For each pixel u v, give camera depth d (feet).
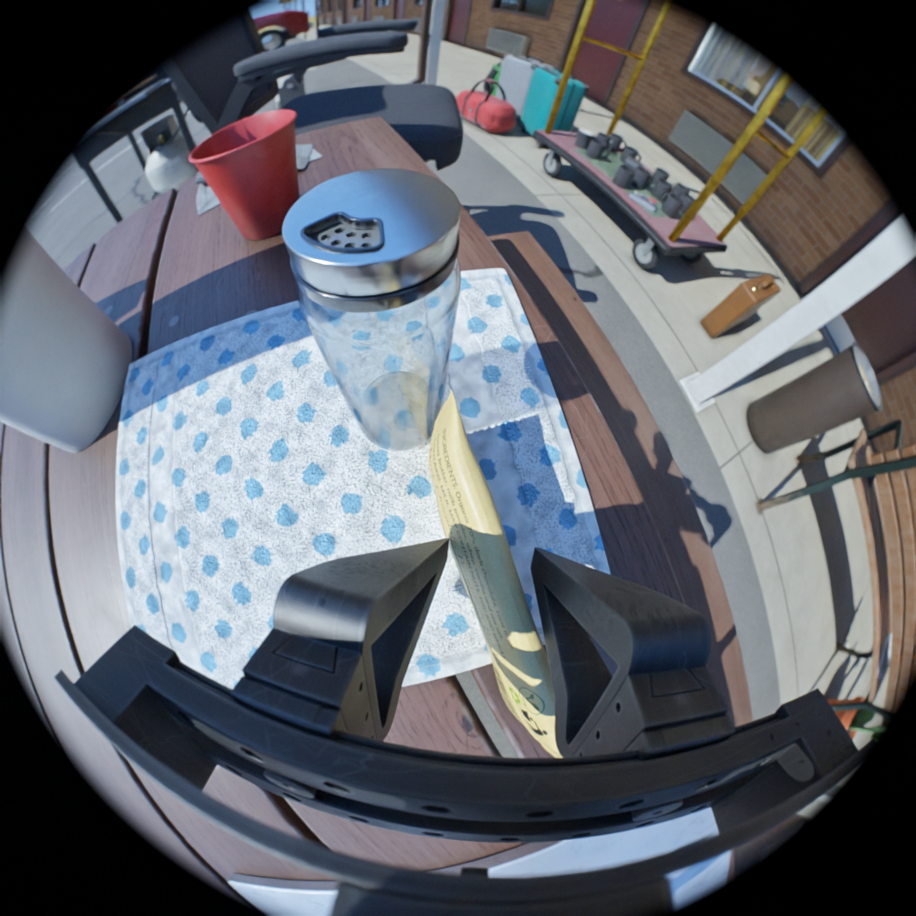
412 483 0.546
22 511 0.370
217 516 0.486
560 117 4.123
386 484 0.541
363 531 0.516
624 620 0.182
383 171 0.207
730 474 3.404
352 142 0.844
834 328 4.936
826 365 2.308
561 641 0.292
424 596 0.336
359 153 0.819
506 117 4.453
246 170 0.443
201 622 0.431
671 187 3.429
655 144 6.472
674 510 1.641
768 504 3.190
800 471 3.661
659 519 1.616
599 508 0.589
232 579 0.463
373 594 0.195
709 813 0.366
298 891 0.226
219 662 0.417
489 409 0.597
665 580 0.568
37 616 0.311
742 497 3.350
